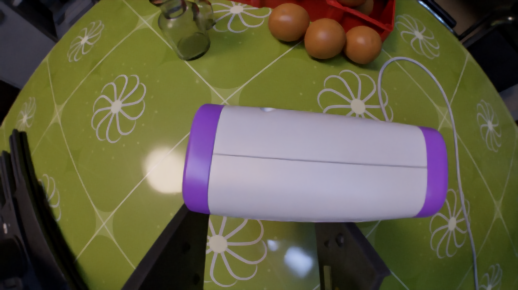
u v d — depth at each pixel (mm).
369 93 216
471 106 216
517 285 144
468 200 188
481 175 194
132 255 179
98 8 262
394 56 228
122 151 202
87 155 201
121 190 194
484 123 211
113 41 238
